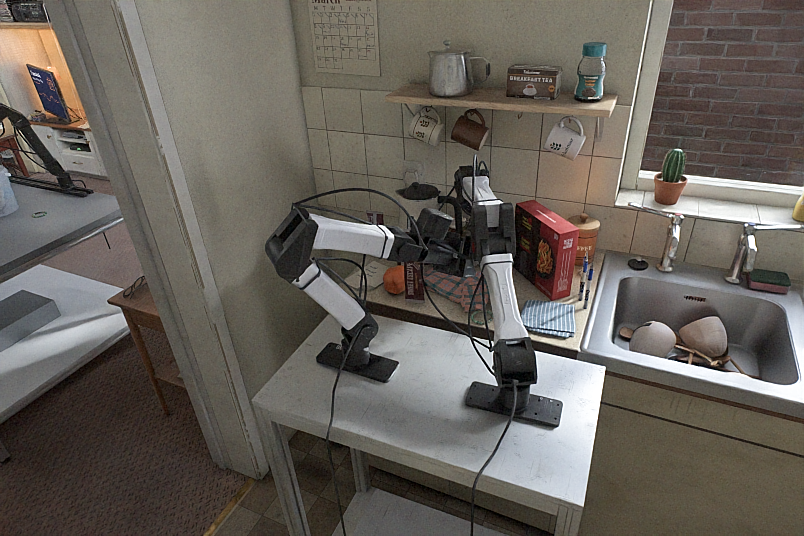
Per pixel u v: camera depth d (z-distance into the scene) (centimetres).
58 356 244.5
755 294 145.2
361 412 113.4
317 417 112.8
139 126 134.9
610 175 156.1
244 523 192.8
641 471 144.3
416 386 119.3
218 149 156.5
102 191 480.4
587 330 135.3
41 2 448.0
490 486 100.0
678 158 150.1
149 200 148.5
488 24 150.1
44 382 229.9
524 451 102.7
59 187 266.0
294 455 217.8
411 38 161.6
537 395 113.8
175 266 159.2
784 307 139.7
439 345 131.0
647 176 165.8
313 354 130.5
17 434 235.3
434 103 150.8
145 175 143.7
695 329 146.8
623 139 149.5
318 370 125.4
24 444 230.2
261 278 186.5
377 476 207.2
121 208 155.5
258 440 201.2
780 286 144.1
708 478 135.8
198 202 153.2
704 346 144.8
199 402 193.3
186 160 146.4
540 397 113.2
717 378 118.9
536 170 165.1
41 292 293.2
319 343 134.0
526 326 136.4
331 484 205.1
